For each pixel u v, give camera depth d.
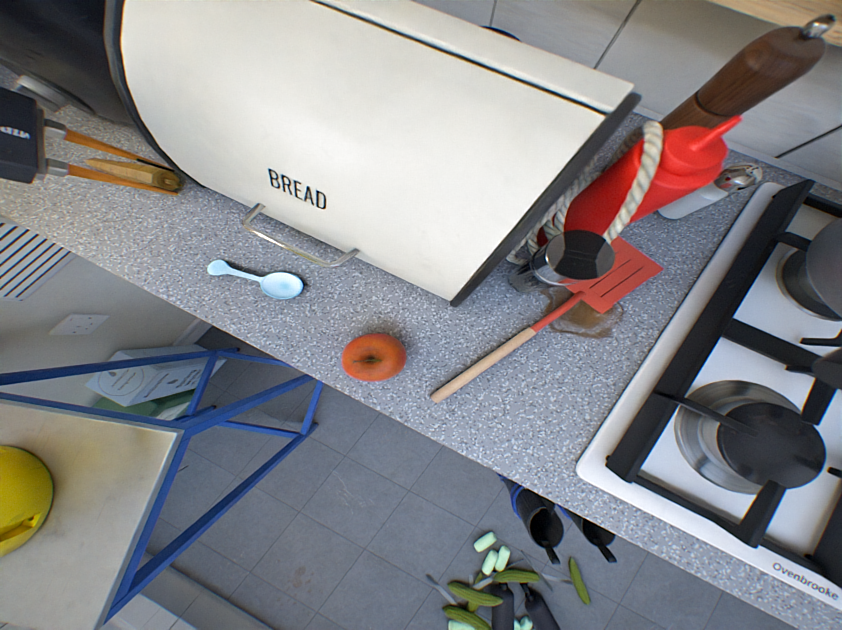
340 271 0.315
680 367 0.271
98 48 0.243
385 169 0.192
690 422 0.275
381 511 1.056
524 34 0.340
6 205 0.329
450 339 0.300
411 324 0.303
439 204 0.192
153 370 0.871
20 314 0.632
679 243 0.324
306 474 1.081
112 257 0.317
